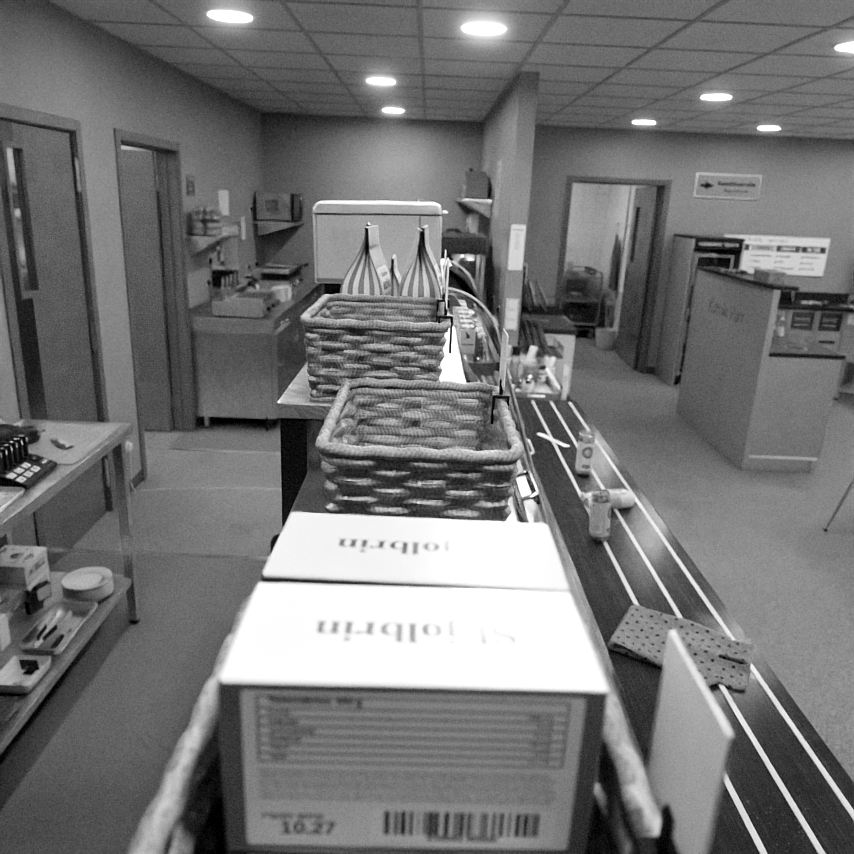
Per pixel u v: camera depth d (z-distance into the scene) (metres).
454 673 0.261
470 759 0.265
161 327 5.399
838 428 6.557
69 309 3.665
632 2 2.899
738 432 5.464
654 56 3.913
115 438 2.777
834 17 2.985
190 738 0.295
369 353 0.912
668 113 6.228
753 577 3.811
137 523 4.105
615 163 7.702
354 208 1.666
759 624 3.378
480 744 0.263
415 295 1.146
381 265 1.209
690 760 0.230
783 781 1.223
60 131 3.504
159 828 0.256
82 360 3.828
